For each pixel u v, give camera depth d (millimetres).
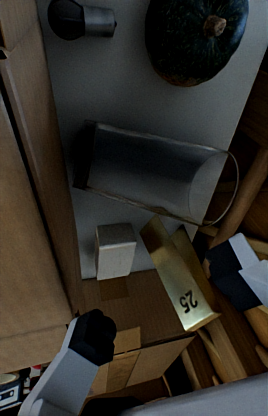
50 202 88
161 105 219
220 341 436
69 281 124
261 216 367
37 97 89
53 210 93
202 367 590
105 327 103
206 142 261
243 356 388
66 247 125
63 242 114
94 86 193
